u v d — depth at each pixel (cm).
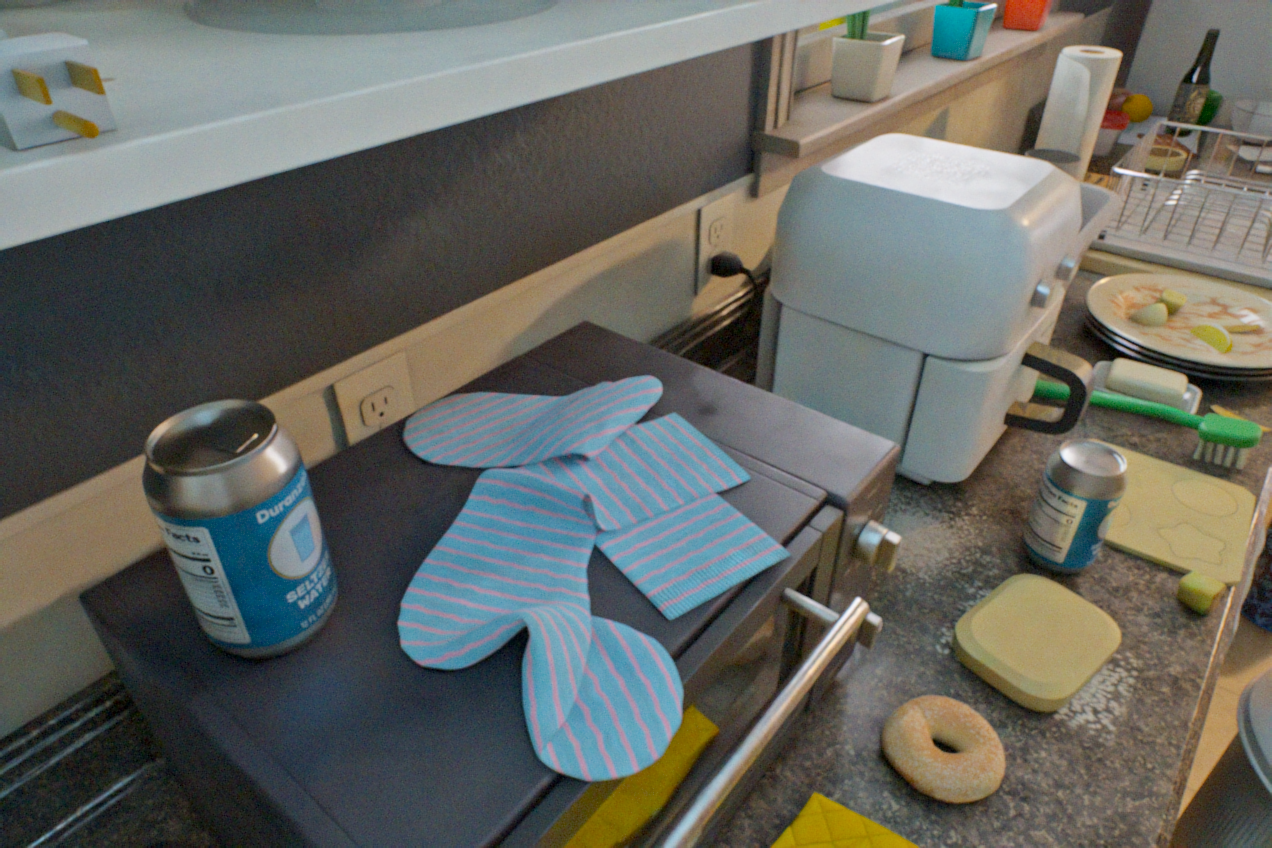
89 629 57.6
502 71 31.8
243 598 38.6
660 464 54.5
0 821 55.4
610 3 42.5
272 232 57.5
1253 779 106.7
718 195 99.5
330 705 39.8
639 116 83.5
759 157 102.7
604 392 59.3
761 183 104.7
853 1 50.8
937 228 76.4
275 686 40.7
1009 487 90.4
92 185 22.4
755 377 109.1
